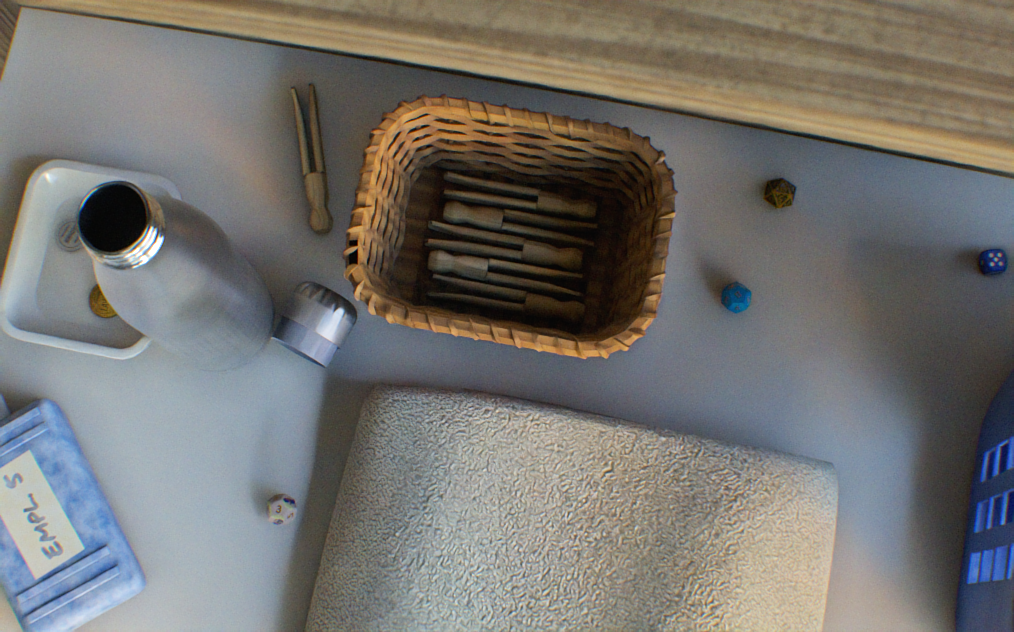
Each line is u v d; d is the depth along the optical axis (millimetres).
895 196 963
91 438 936
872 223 960
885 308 949
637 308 868
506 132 902
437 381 942
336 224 962
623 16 436
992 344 943
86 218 681
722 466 862
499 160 938
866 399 937
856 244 957
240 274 804
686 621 841
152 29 991
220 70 984
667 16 436
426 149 939
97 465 932
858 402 937
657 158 881
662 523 860
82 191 963
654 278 866
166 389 942
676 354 944
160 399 941
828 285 952
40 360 946
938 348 943
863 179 966
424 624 855
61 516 894
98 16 987
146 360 946
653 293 865
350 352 946
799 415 935
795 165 968
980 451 908
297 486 929
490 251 936
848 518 922
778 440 932
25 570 888
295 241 960
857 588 913
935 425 933
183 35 990
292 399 940
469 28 435
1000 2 436
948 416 934
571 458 875
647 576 854
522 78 450
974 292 950
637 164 898
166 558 921
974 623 830
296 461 932
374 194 886
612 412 937
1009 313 947
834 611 911
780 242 958
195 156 973
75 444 914
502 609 859
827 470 883
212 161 972
